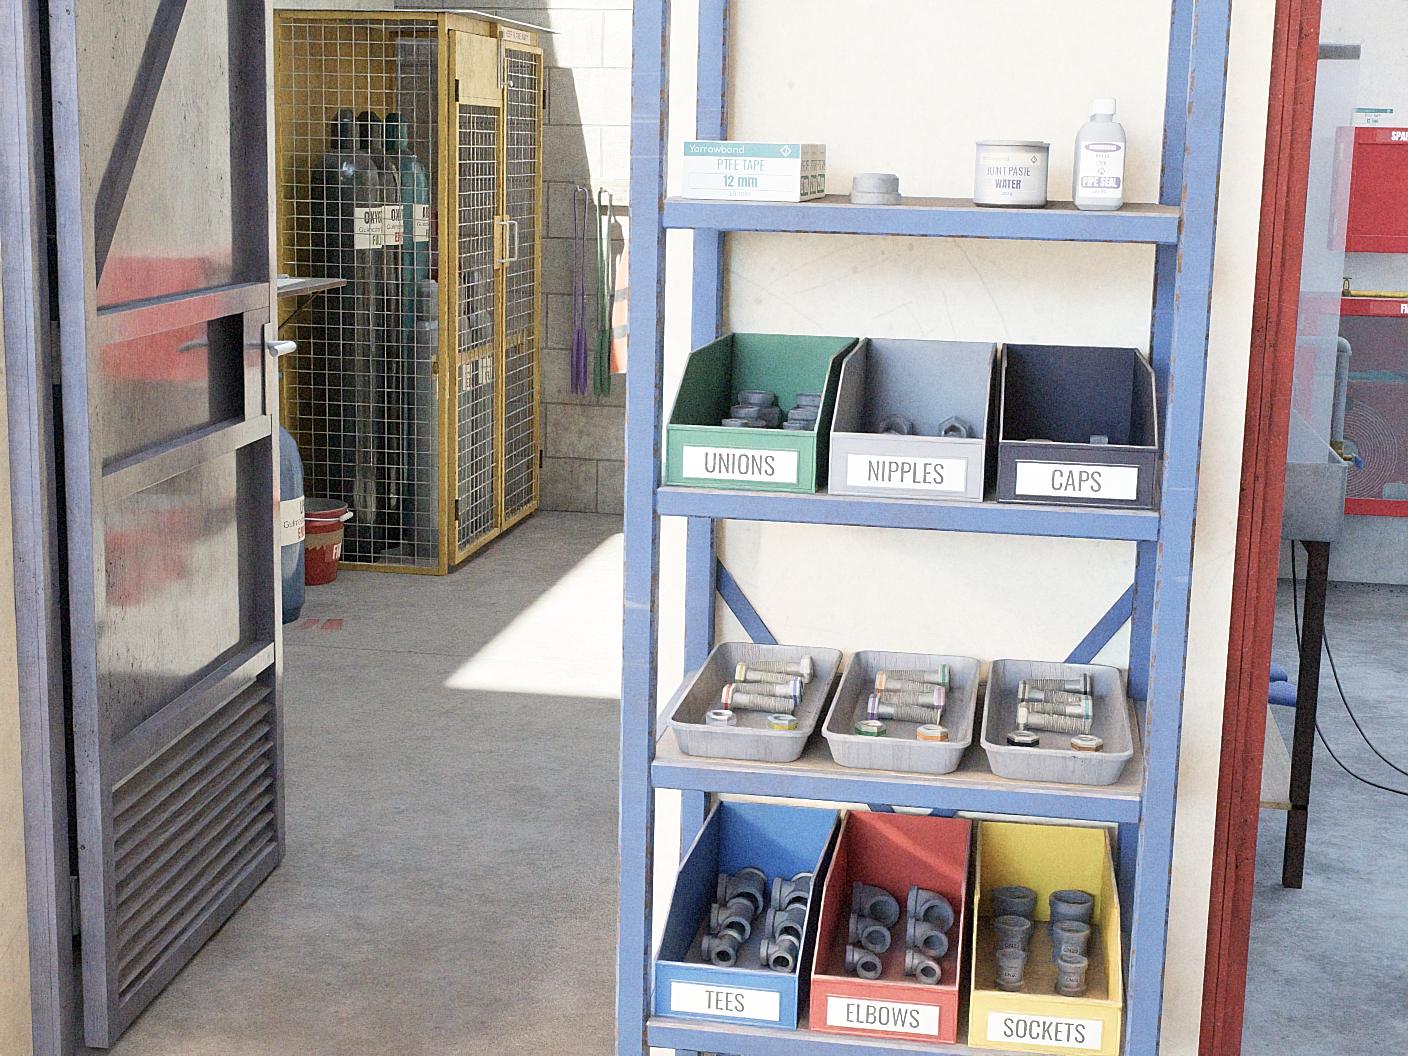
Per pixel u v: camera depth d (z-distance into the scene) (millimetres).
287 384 6673
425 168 7666
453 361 6515
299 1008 3324
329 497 6699
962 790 2125
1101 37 2393
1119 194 2040
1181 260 1993
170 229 3336
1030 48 2408
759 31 2457
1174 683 2068
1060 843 2522
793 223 2048
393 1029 3255
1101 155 2032
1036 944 2467
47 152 3250
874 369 2454
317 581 6437
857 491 2102
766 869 2592
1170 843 2099
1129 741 2155
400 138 7053
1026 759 2129
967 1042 2202
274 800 3922
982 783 2130
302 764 4610
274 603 3850
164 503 3363
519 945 3606
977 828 2590
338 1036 3225
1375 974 3569
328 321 6590
